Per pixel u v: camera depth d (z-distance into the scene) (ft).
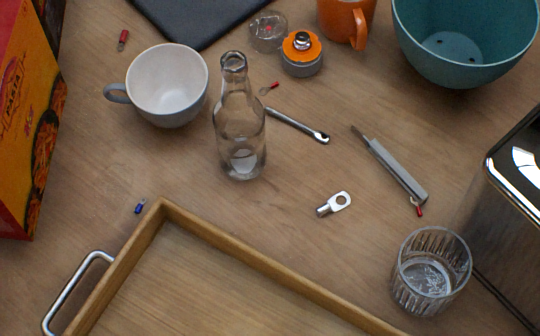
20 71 2.773
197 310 2.900
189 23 3.419
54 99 3.189
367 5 3.214
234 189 3.144
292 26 3.484
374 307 2.927
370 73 3.373
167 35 3.414
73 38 3.476
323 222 3.079
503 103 3.304
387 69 3.381
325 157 3.201
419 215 3.067
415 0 3.328
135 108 3.075
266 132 3.254
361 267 2.997
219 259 2.986
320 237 3.052
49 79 3.103
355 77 3.365
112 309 2.902
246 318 2.885
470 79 3.011
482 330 2.877
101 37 3.475
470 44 3.417
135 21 3.510
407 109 3.294
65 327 2.900
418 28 3.392
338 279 2.977
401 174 3.097
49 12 3.279
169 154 3.215
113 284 2.863
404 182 3.118
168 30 3.407
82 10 3.545
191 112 3.069
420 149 3.212
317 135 3.221
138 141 3.243
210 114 3.294
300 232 3.062
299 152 3.212
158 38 3.466
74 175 3.179
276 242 3.045
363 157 3.199
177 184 3.157
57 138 3.254
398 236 3.049
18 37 2.717
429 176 3.159
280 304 2.907
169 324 2.876
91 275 2.992
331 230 3.064
